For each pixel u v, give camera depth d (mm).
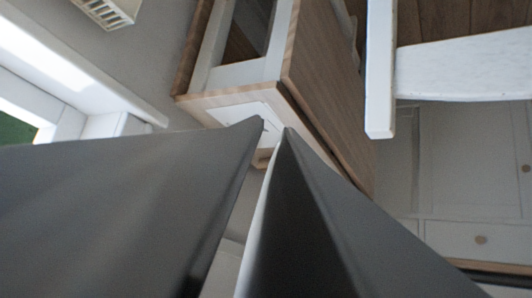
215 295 969
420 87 384
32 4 568
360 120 1121
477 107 1577
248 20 1179
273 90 646
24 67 611
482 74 358
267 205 71
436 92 375
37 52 556
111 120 718
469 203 1438
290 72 643
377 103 397
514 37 353
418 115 1712
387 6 424
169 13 846
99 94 658
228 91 694
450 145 1569
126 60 729
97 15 601
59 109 711
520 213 1339
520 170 1397
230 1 891
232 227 1054
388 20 418
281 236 53
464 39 376
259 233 69
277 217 60
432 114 1667
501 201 1388
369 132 394
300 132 790
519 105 1496
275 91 648
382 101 394
